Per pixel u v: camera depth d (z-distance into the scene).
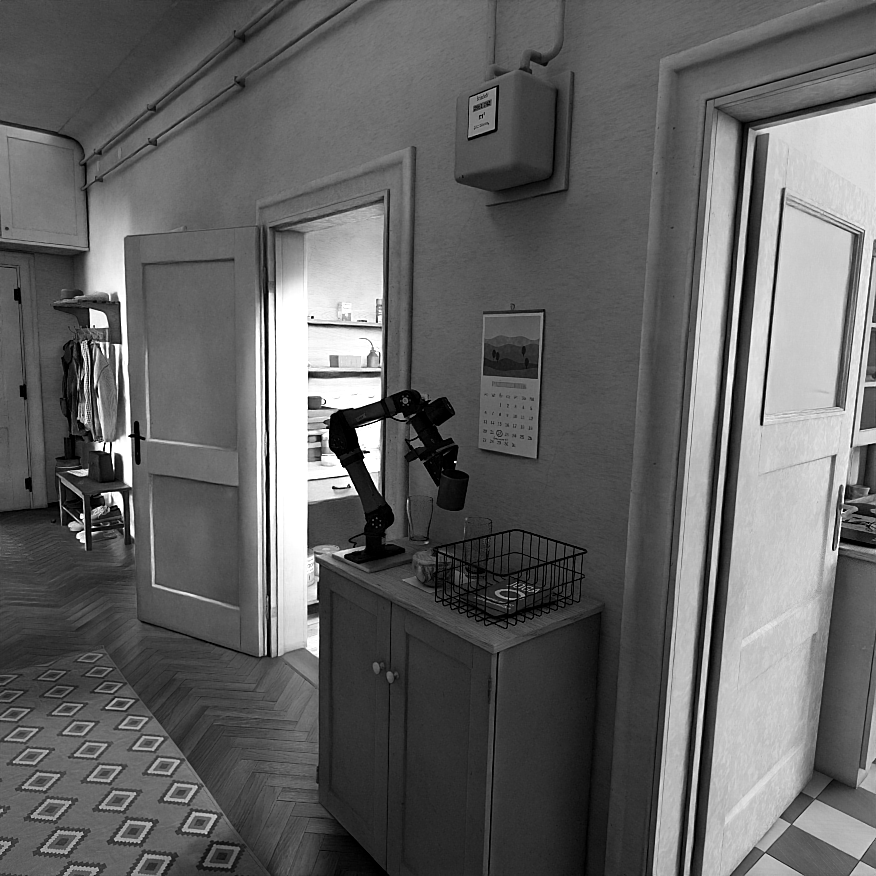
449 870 1.643
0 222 5.108
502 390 1.959
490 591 1.729
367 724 1.891
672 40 1.490
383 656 1.790
